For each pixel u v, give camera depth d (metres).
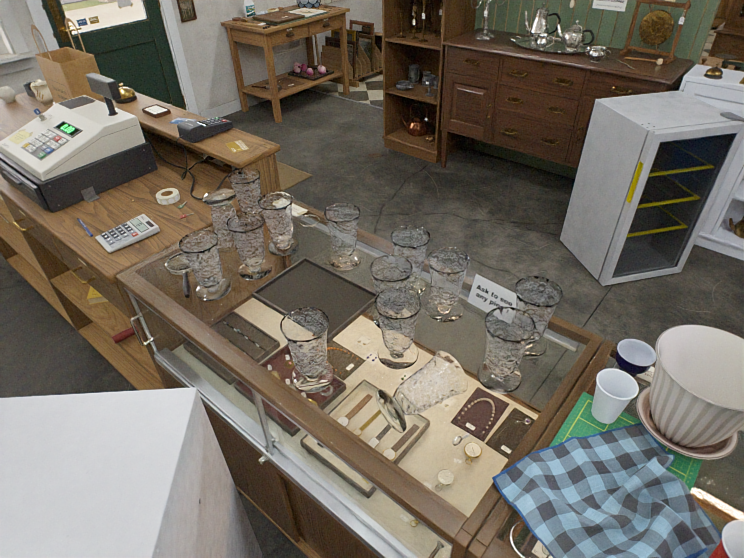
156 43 4.012
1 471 0.866
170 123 1.766
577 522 0.755
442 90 3.486
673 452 0.867
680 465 0.847
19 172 1.717
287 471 1.195
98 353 2.362
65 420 0.947
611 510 0.789
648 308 2.492
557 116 2.976
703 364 0.892
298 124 4.528
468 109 3.351
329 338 1.098
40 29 3.355
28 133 1.709
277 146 1.586
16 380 2.244
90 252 1.408
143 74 4.043
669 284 2.631
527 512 0.767
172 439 0.909
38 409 0.969
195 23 4.190
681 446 0.866
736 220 2.914
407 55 3.824
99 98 2.010
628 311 2.479
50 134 1.660
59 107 1.778
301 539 1.556
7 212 2.123
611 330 2.380
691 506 0.772
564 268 2.765
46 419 0.950
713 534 0.757
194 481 0.956
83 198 1.643
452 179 3.616
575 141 2.981
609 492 0.811
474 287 1.174
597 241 2.596
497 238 3.012
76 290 2.072
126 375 2.104
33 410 0.968
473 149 4.003
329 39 5.247
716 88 2.456
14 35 3.257
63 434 0.923
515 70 3.001
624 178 2.315
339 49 5.154
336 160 3.918
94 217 1.559
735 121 2.170
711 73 2.464
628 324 2.408
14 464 0.876
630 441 0.885
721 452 0.833
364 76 5.376
